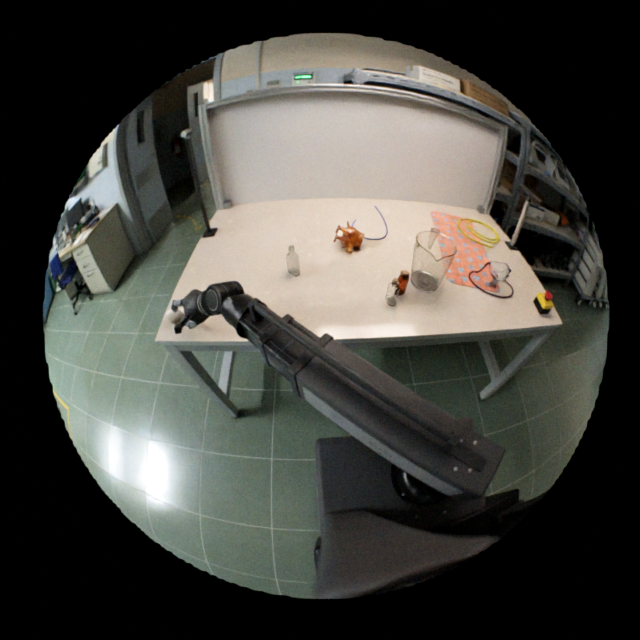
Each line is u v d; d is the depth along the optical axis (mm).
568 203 1699
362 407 357
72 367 1387
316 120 915
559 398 1238
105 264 1788
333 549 106
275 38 730
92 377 1371
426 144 989
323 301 796
